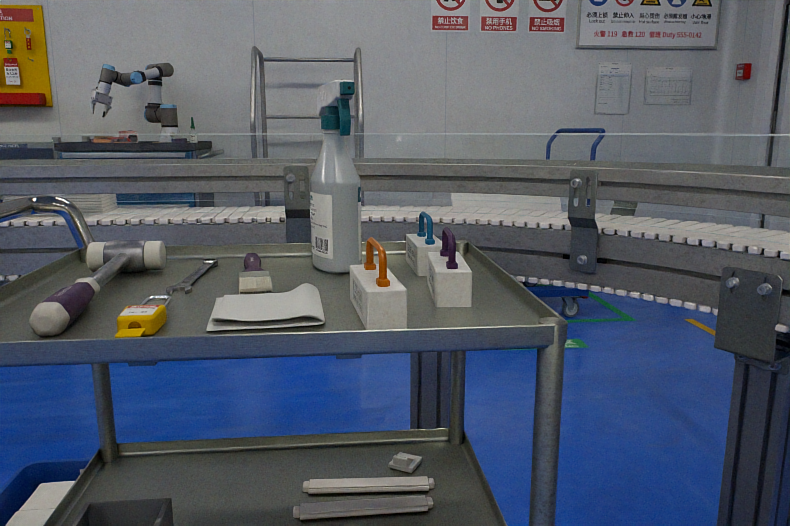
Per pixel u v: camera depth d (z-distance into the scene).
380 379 2.634
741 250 0.905
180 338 0.542
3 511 1.369
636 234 1.025
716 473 1.913
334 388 2.543
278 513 0.867
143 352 0.542
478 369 2.742
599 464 1.965
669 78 4.054
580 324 3.369
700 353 2.933
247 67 3.805
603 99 4.045
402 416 2.295
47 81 3.703
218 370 2.734
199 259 0.961
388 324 0.621
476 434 2.159
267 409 2.354
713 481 1.870
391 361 2.837
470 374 2.686
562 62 3.979
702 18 3.998
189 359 0.548
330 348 0.557
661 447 2.070
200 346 0.545
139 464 0.994
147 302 0.686
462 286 0.698
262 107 3.702
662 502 1.765
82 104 3.757
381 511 0.859
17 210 0.842
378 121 3.943
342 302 0.722
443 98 3.953
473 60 3.924
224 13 3.732
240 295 0.724
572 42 3.960
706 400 2.426
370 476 0.959
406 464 0.966
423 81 3.920
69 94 3.739
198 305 0.711
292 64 3.826
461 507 0.880
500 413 2.318
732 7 3.997
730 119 4.066
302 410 2.345
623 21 3.954
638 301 3.815
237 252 0.975
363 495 0.909
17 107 3.726
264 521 0.849
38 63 3.679
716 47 4.037
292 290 0.736
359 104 3.241
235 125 3.865
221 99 3.827
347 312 0.683
